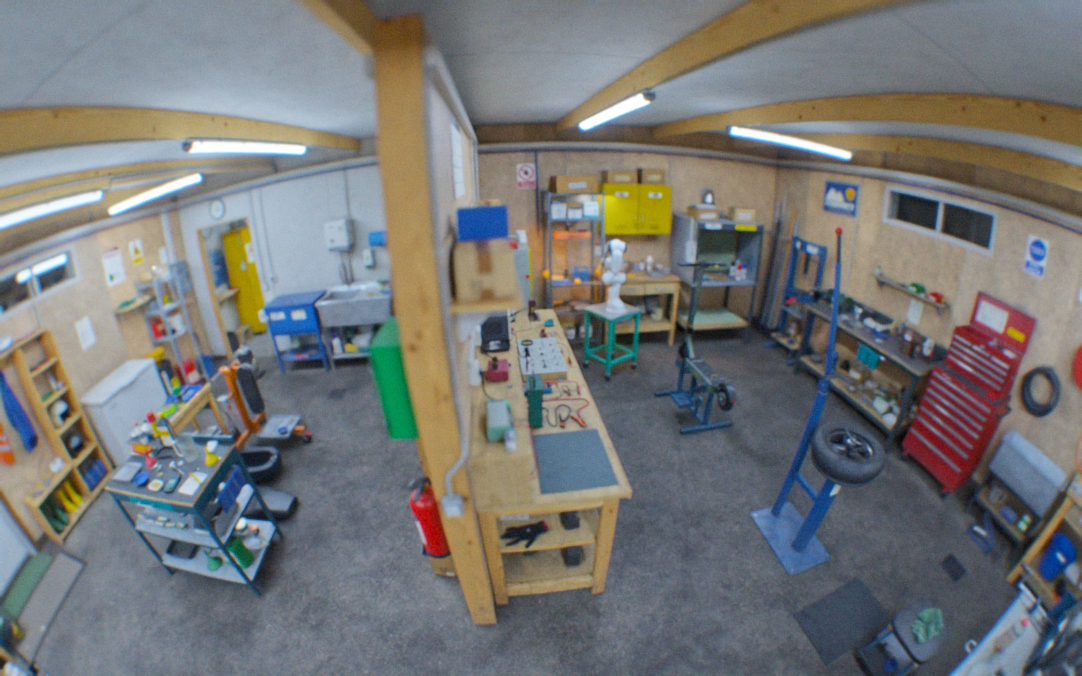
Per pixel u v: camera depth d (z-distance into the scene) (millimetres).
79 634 888
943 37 500
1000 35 298
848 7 479
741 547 2132
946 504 1901
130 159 1608
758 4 763
